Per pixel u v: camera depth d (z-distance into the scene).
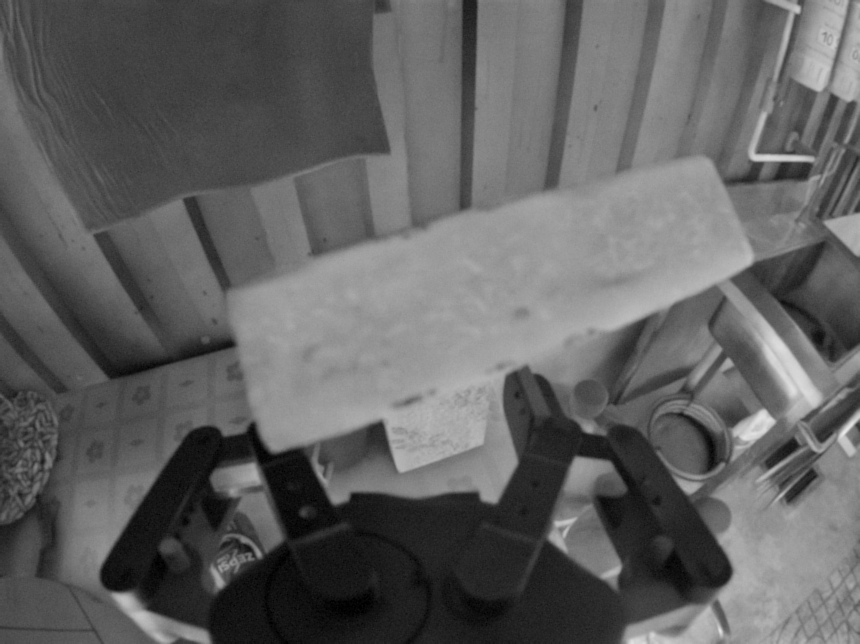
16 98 0.175
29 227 0.343
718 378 1.192
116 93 0.217
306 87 0.271
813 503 1.024
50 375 0.496
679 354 1.114
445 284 0.063
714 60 0.440
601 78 0.434
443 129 0.460
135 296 0.463
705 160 0.073
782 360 0.502
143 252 0.439
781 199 0.690
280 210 0.448
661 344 1.015
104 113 0.220
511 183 0.545
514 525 0.079
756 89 0.489
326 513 0.080
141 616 0.061
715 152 0.602
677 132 0.550
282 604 0.065
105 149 0.239
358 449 0.413
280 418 0.058
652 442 0.988
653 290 0.066
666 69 0.439
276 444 0.057
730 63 0.445
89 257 0.389
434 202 0.533
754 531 1.009
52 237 0.368
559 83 0.448
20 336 0.432
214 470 0.104
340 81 0.284
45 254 0.377
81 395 0.479
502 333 0.062
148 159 0.267
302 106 0.279
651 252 0.068
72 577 0.310
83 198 0.257
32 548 0.311
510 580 0.064
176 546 0.072
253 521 0.385
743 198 0.648
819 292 0.735
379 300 0.062
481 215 0.065
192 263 0.454
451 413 0.367
